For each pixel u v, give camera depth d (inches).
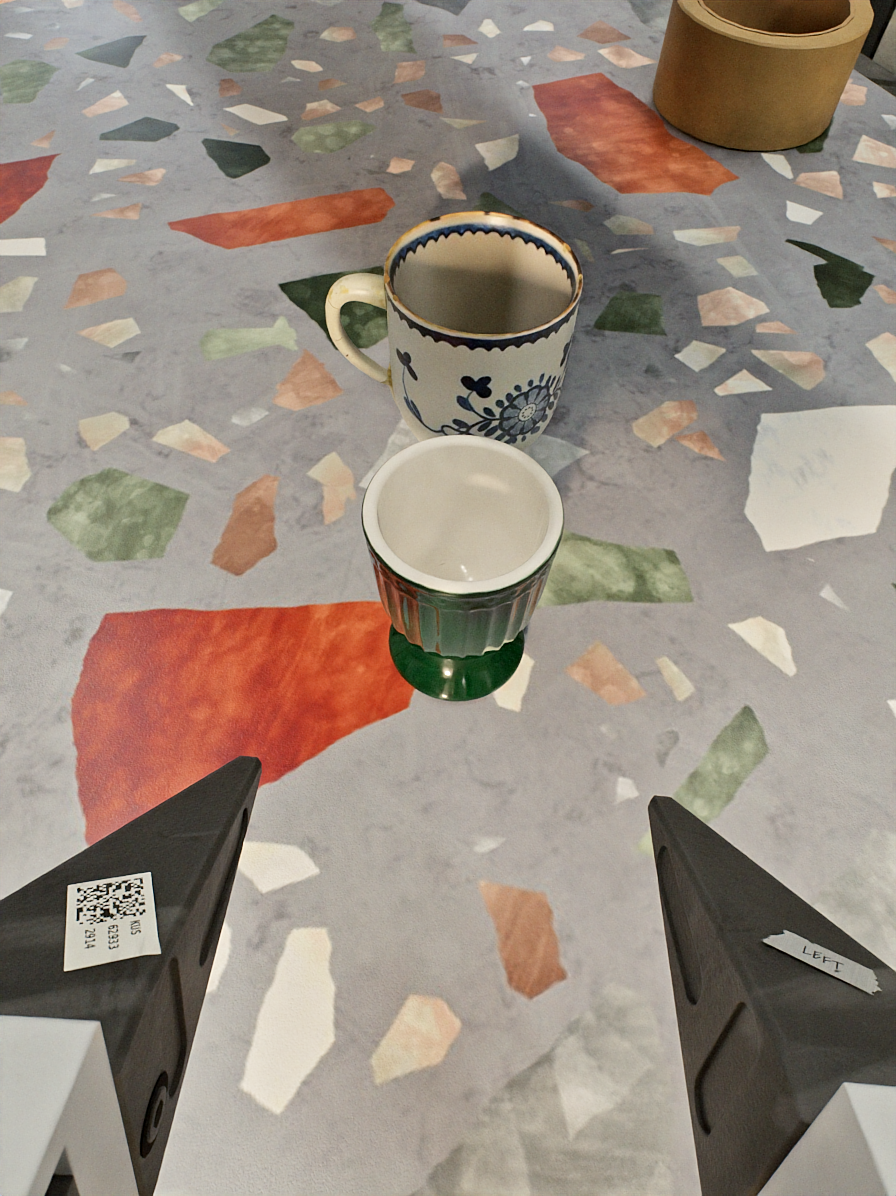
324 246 13.86
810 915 4.29
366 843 8.31
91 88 16.36
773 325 13.14
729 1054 3.88
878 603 10.21
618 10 19.26
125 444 11.20
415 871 8.18
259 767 5.17
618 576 10.29
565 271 9.59
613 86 17.28
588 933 7.92
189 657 9.42
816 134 16.20
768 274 13.88
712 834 5.00
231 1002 7.48
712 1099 4.02
